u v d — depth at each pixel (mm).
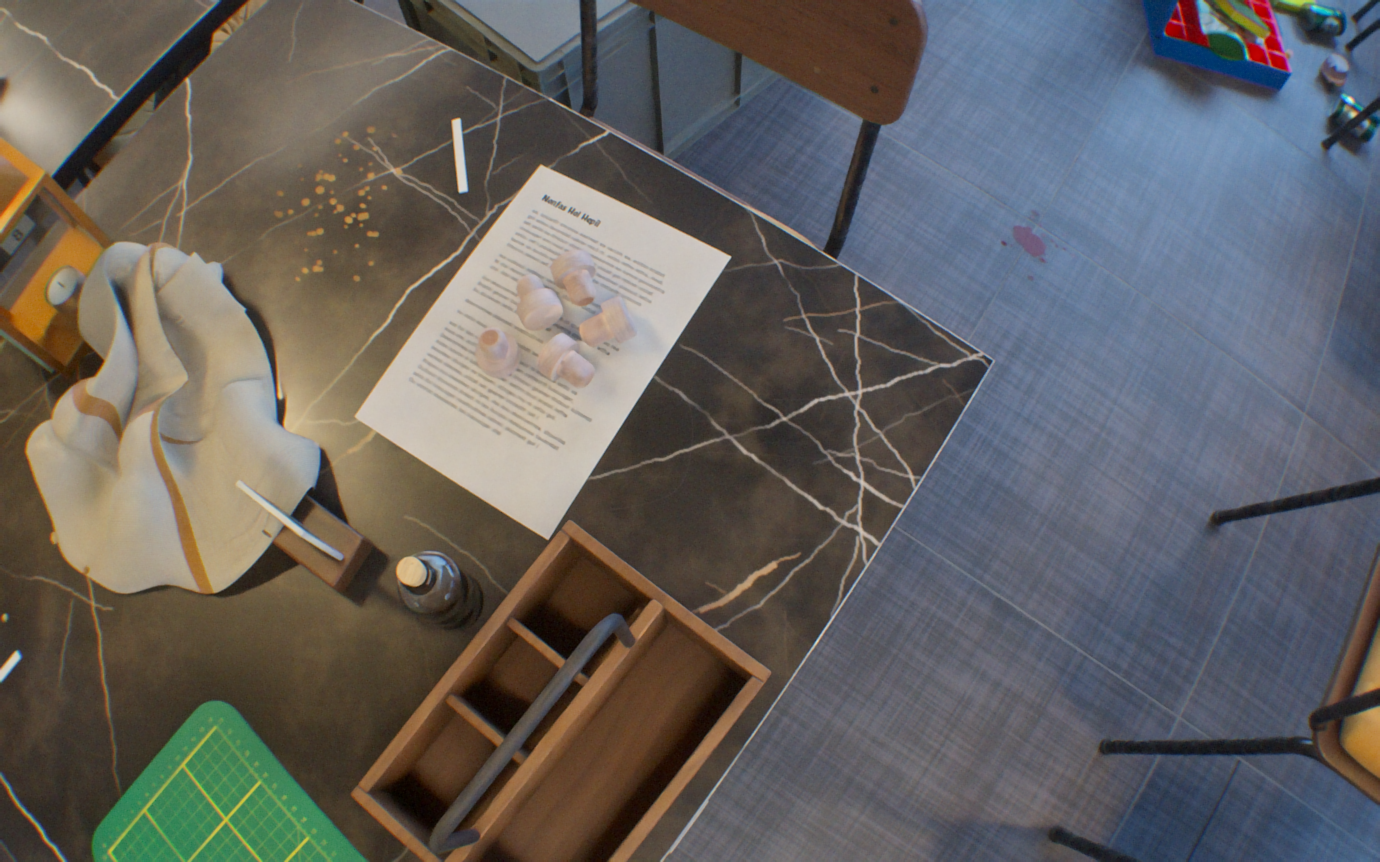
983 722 1258
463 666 511
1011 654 1290
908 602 1318
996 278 1494
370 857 527
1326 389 1426
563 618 572
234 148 711
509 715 552
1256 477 1373
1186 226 1535
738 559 592
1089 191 1556
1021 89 1634
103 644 570
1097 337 1458
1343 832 1165
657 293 655
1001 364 1442
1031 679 1276
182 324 626
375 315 653
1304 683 1254
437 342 644
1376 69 1711
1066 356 1446
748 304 652
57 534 592
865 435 619
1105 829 1196
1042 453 1391
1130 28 1704
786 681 566
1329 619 1288
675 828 536
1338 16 1675
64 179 732
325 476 612
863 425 621
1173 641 1288
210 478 602
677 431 621
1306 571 1317
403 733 498
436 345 644
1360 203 1568
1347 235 1539
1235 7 1529
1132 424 1406
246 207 689
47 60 772
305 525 578
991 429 1405
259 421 590
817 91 808
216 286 615
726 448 617
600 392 630
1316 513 1350
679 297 654
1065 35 1689
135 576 573
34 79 763
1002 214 1536
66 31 785
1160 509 1358
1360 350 1453
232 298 623
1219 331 1463
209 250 677
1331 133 1630
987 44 1673
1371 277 1508
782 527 599
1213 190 1564
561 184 687
